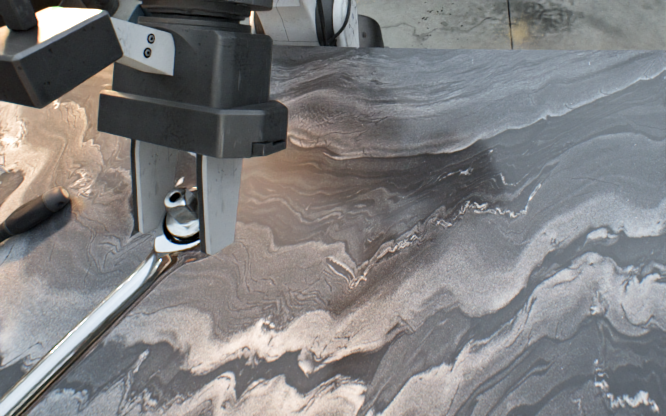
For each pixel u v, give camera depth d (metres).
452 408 0.328
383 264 0.425
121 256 0.453
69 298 0.424
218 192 0.224
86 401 0.359
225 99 0.212
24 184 0.538
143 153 0.233
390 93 0.598
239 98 0.220
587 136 0.508
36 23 0.159
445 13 1.741
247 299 0.409
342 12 0.803
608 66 0.584
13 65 0.135
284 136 0.232
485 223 0.446
